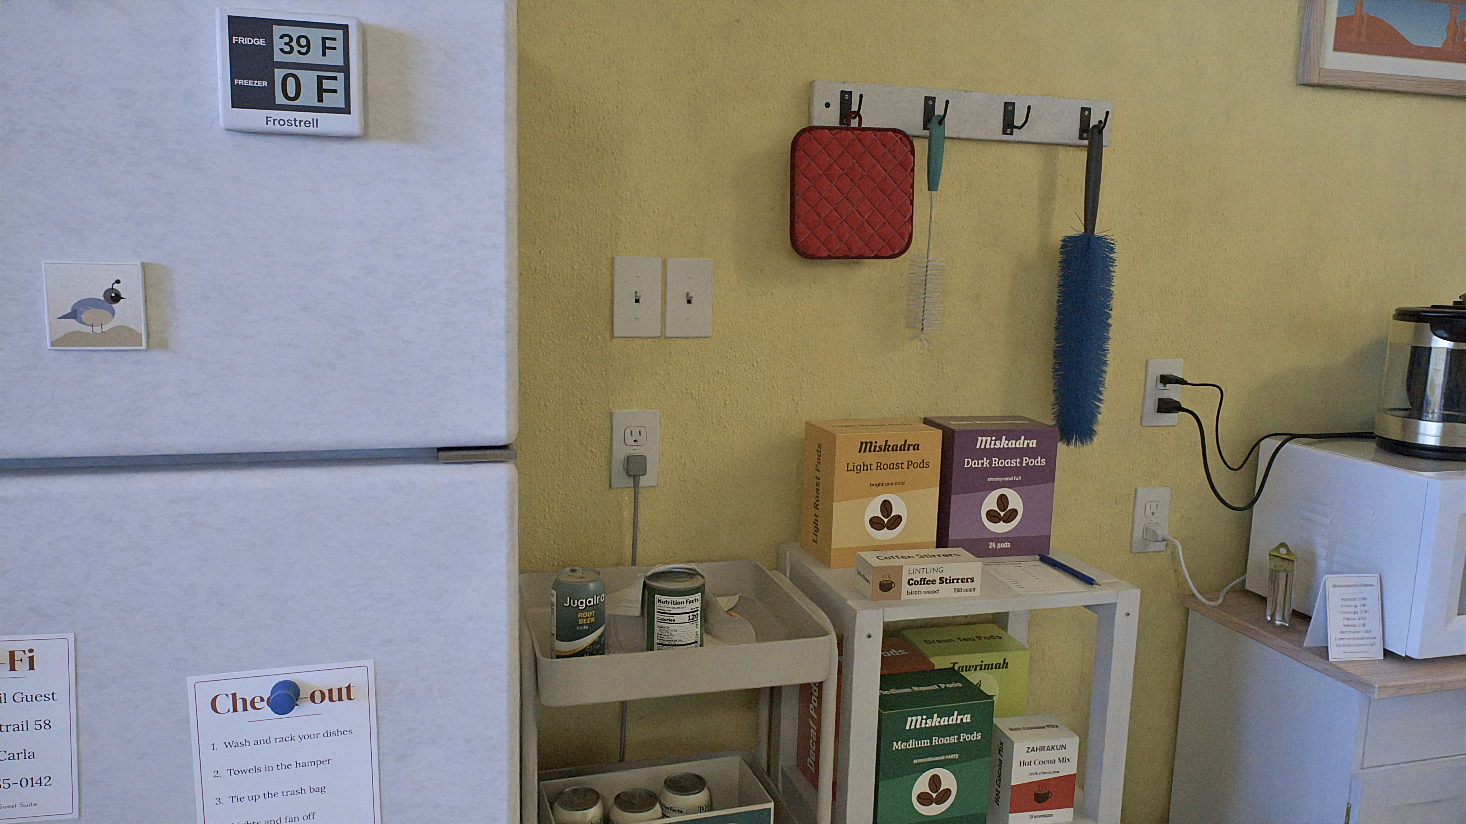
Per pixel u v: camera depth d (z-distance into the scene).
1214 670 1.808
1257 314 1.833
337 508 0.796
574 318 1.508
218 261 0.748
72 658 0.760
